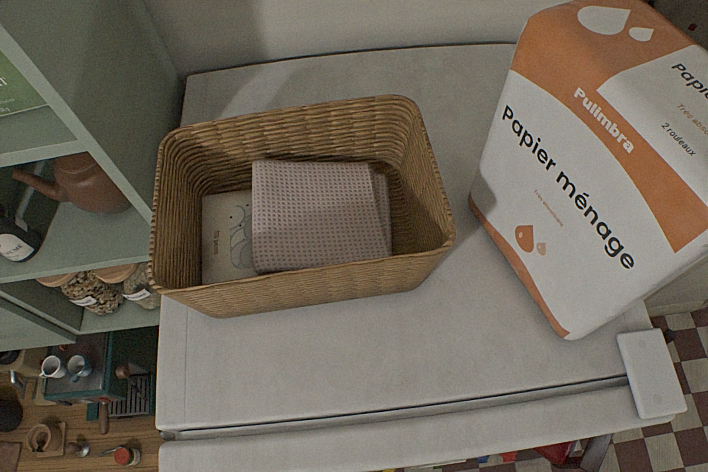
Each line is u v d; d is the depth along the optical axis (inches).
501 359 17.61
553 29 10.66
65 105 14.00
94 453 52.67
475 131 22.26
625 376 17.72
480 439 16.60
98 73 16.15
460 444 16.57
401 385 17.37
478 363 17.59
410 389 17.30
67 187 22.96
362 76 24.16
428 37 25.36
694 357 89.91
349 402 17.19
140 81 20.09
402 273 16.07
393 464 16.50
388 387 17.36
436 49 24.98
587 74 10.20
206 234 19.20
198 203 19.93
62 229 26.57
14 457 52.27
